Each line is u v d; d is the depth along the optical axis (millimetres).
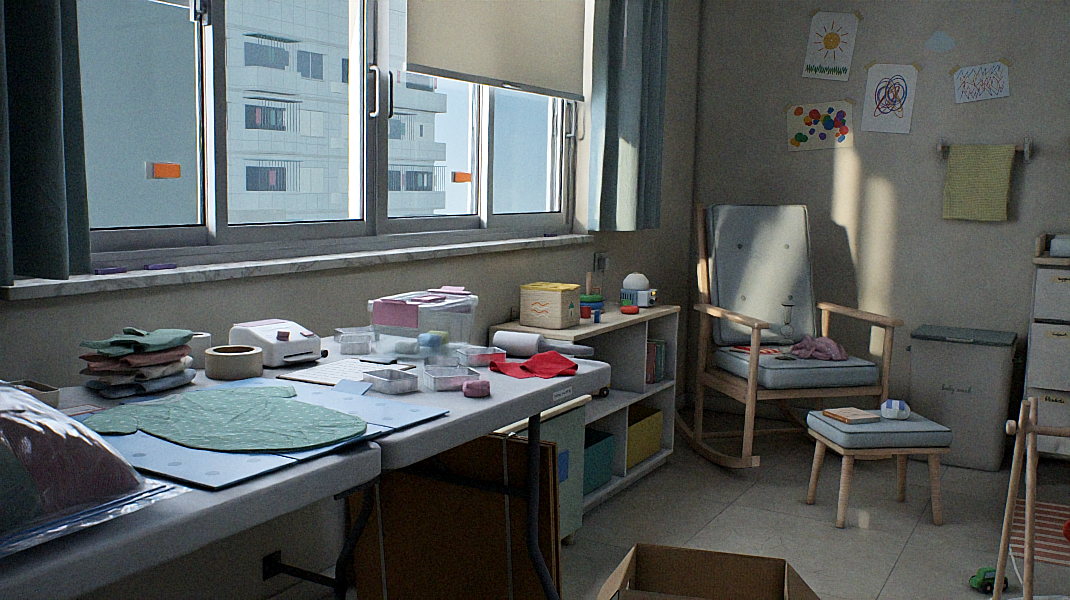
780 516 3345
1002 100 4114
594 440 3549
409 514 2272
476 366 1981
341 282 2604
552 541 2086
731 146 4712
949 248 4269
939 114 4240
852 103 4414
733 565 2328
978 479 3822
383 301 1993
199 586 2256
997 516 3395
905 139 4318
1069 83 3987
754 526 3242
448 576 2251
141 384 1653
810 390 3716
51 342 1884
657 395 3949
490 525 2158
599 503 3427
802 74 4511
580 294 3615
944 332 4062
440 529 2233
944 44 4205
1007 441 4215
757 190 4669
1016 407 4194
